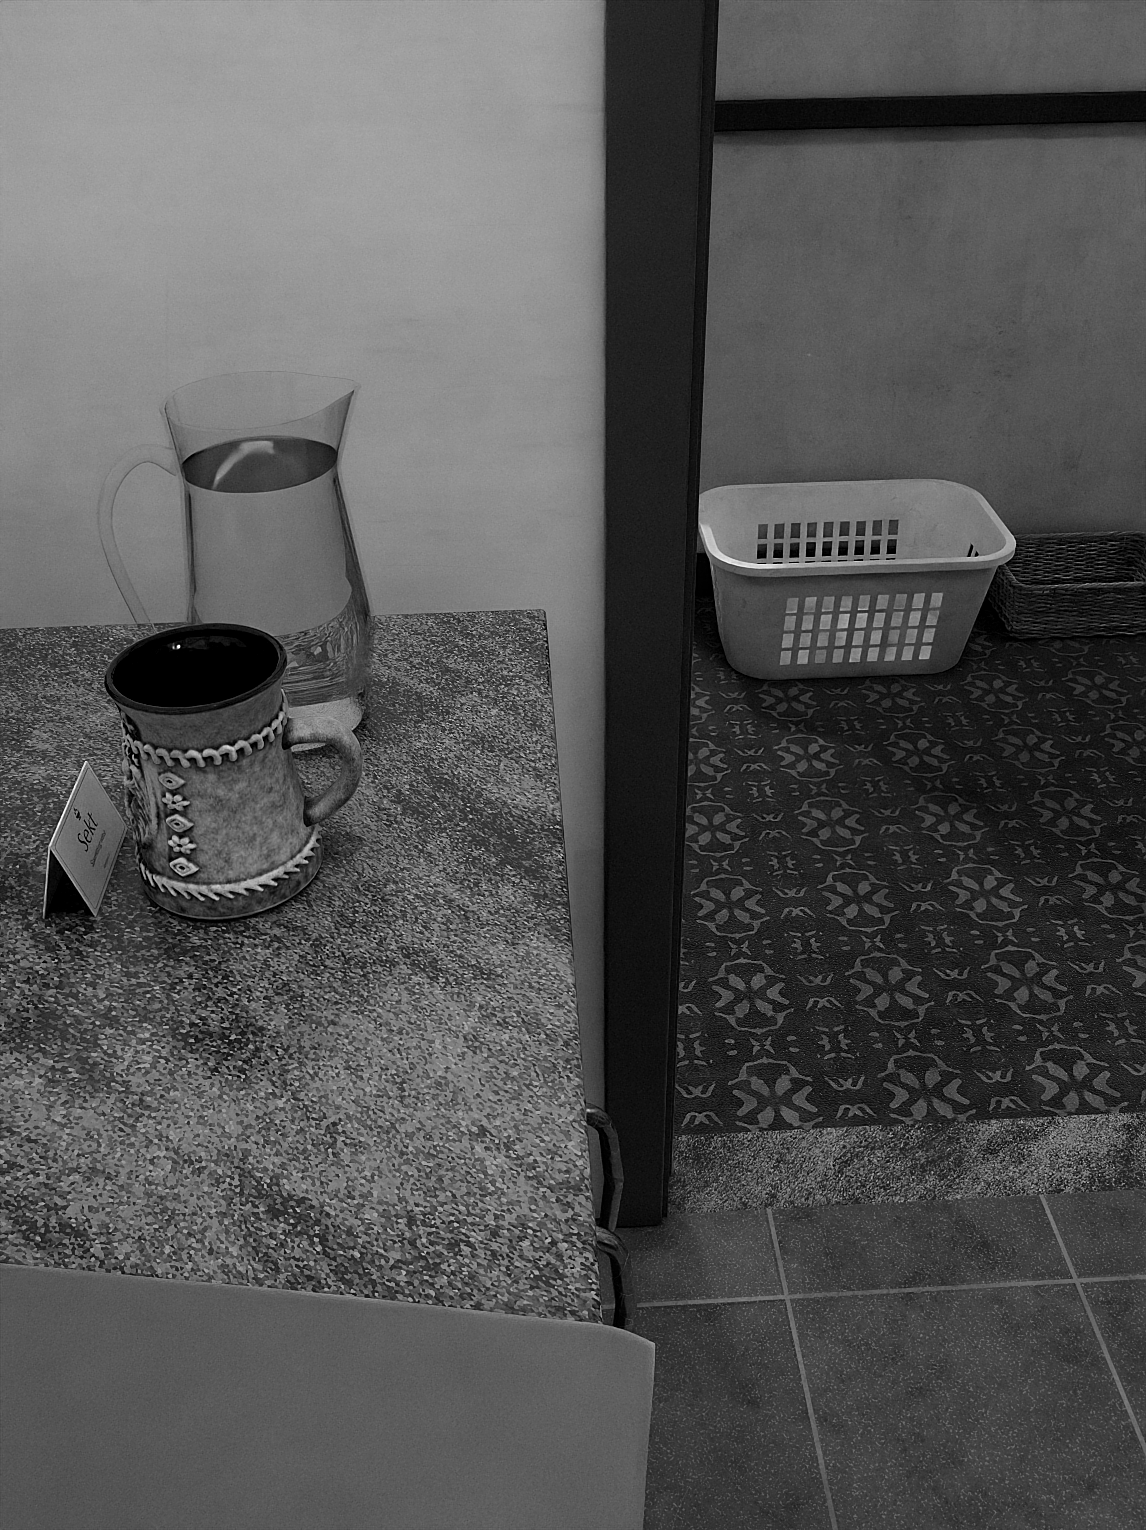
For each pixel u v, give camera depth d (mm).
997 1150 1741
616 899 1369
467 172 1003
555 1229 573
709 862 2234
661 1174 1602
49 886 737
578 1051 658
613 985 1433
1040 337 2742
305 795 835
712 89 1032
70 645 994
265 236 1020
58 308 1040
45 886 730
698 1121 1786
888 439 2843
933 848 2257
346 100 972
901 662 2695
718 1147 1750
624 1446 492
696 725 2576
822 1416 1452
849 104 2471
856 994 1977
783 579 2547
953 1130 1768
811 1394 1473
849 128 2497
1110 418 2844
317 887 762
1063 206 2605
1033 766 2450
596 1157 1603
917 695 2655
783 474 2873
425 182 1005
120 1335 532
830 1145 1751
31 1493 482
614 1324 746
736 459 2850
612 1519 471
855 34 2423
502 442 1117
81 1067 652
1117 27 2440
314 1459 491
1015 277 2674
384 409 1097
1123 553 2973
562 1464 487
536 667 959
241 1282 554
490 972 703
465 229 1025
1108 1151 1737
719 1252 1621
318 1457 491
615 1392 509
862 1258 1612
